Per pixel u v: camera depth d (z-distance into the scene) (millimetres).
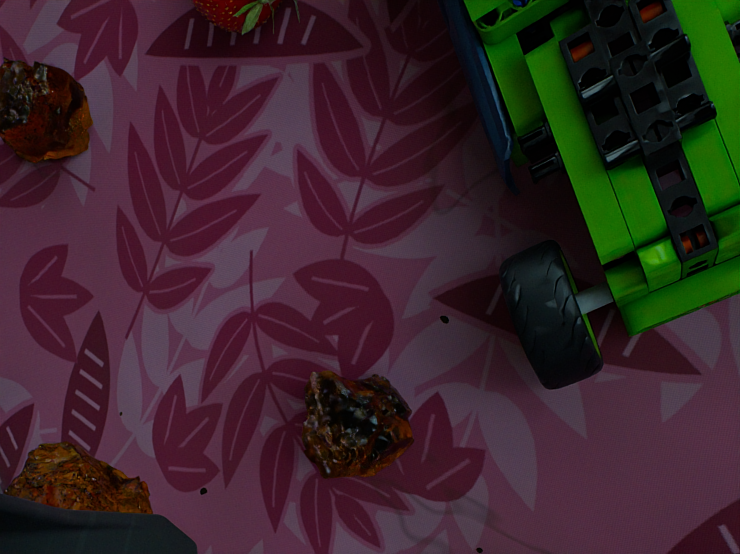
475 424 310
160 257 363
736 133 223
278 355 343
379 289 321
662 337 279
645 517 287
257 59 334
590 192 240
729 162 224
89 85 371
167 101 354
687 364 277
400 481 325
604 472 292
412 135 310
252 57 335
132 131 363
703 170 227
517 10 244
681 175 237
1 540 129
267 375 346
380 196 317
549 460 299
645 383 283
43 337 396
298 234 334
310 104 326
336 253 327
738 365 270
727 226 226
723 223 226
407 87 309
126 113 364
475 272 304
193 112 349
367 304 324
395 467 325
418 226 312
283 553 351
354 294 326
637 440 286
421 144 309
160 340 368
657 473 284
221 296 352
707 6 223
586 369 260
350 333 328
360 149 319
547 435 299
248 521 357
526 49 262
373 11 312
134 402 377
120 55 362
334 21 319
